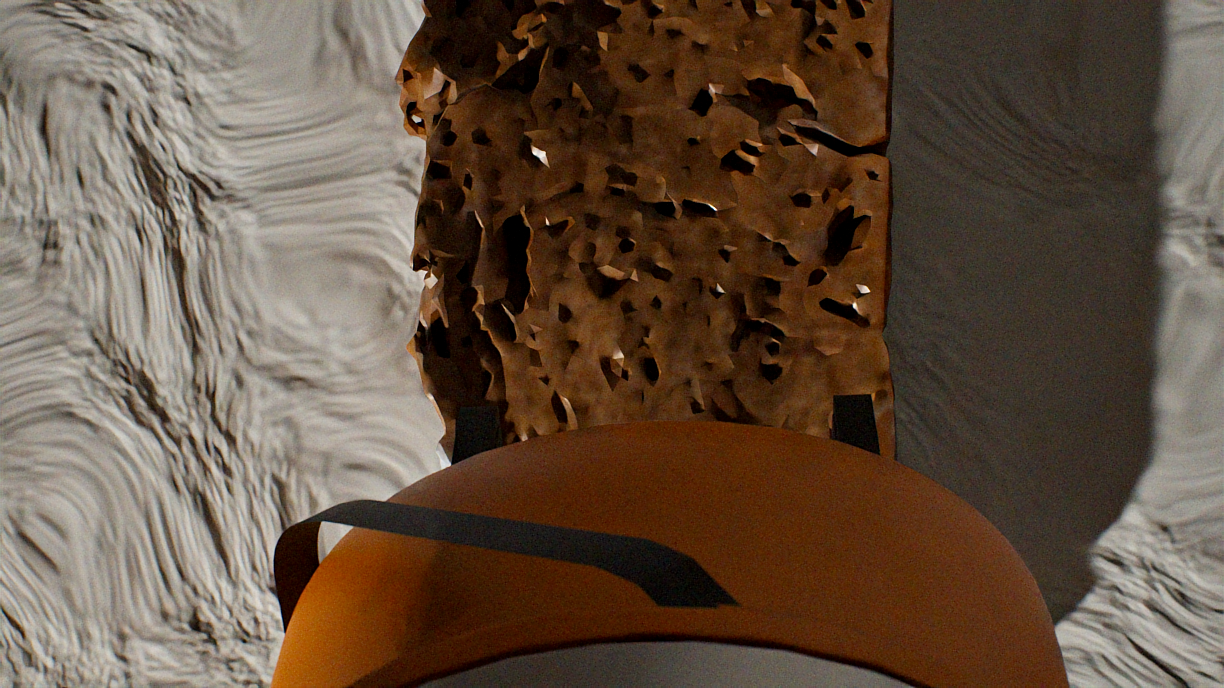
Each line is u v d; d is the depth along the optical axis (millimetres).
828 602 178
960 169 322
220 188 321
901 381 318
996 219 321
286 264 319
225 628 312
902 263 320
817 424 301
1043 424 317
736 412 301
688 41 310
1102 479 316
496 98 305
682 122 308
